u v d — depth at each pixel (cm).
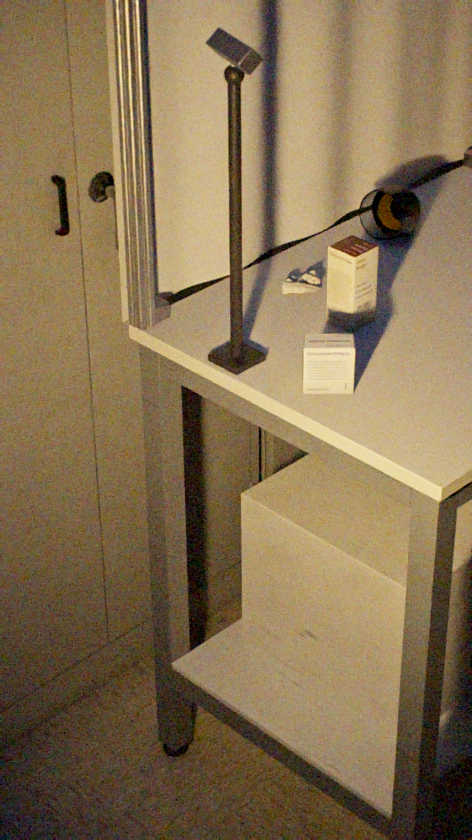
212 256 257.9
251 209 259.6
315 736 267.7
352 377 230.6
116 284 270.7
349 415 227.6
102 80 250.4
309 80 257.1
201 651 285.1
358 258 239.5
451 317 249.7
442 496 214.3
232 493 317.5
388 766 262.0
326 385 231.4
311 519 265.2
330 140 266.1
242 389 234.9
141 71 225.5
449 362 238.9
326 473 275.7
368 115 272.1
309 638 274.1
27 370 263.8
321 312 251.3
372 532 262.2
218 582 326.1
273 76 252.0
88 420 279.1
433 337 244.8
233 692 276.5
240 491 319.1
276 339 244.7
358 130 272.3
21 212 249.3
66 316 265.3
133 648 314.4
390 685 263.3
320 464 277.9
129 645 313.1
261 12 243.6
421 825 252.4
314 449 230.3
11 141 242.3
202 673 280.5
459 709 272.7
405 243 269.9
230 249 229.0
